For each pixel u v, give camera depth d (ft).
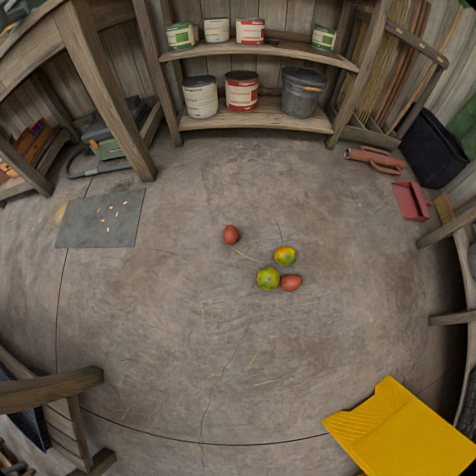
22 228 2.574
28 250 2.357
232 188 2.662
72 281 2.146
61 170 3.141
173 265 2.239
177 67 2.398
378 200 2.559
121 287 2.126
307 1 1.231
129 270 2.218
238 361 1.786
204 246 2.328
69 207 2.665
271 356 1.792
